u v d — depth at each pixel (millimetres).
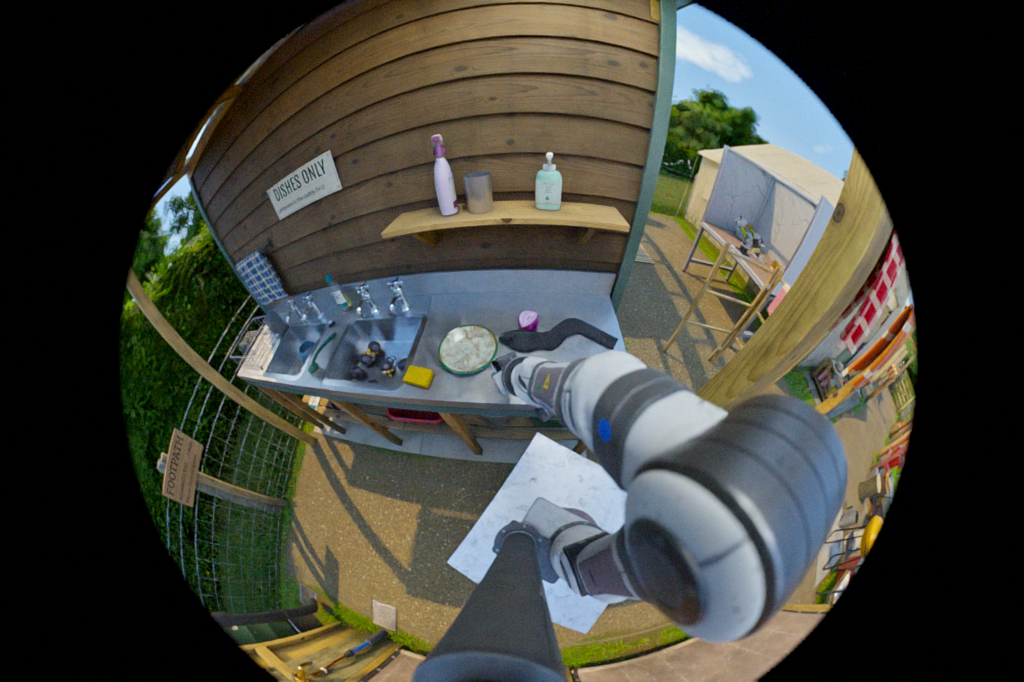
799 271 930
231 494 607
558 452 611
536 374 261
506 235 761
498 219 556
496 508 530
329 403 1331
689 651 368
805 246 742
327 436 1473
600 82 304
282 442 1338
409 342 1003
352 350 901
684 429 63
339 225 670
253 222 516
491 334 789
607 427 92
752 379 267
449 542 1115
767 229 1563
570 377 141
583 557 175
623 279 854
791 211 1078
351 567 926
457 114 404
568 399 134
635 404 84
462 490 1308
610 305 894
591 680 390
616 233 719
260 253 625
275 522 943
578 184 584
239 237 540
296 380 729
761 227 1655
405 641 647
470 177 535
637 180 541
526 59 264
